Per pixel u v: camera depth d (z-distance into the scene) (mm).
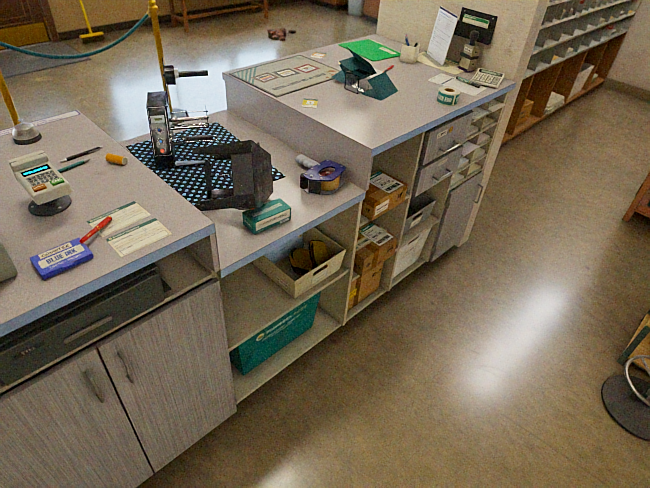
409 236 2320
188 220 1227
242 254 1402
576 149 4099
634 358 2072
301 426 1950
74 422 1232
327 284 1936
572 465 1882
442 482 1803
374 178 1953
